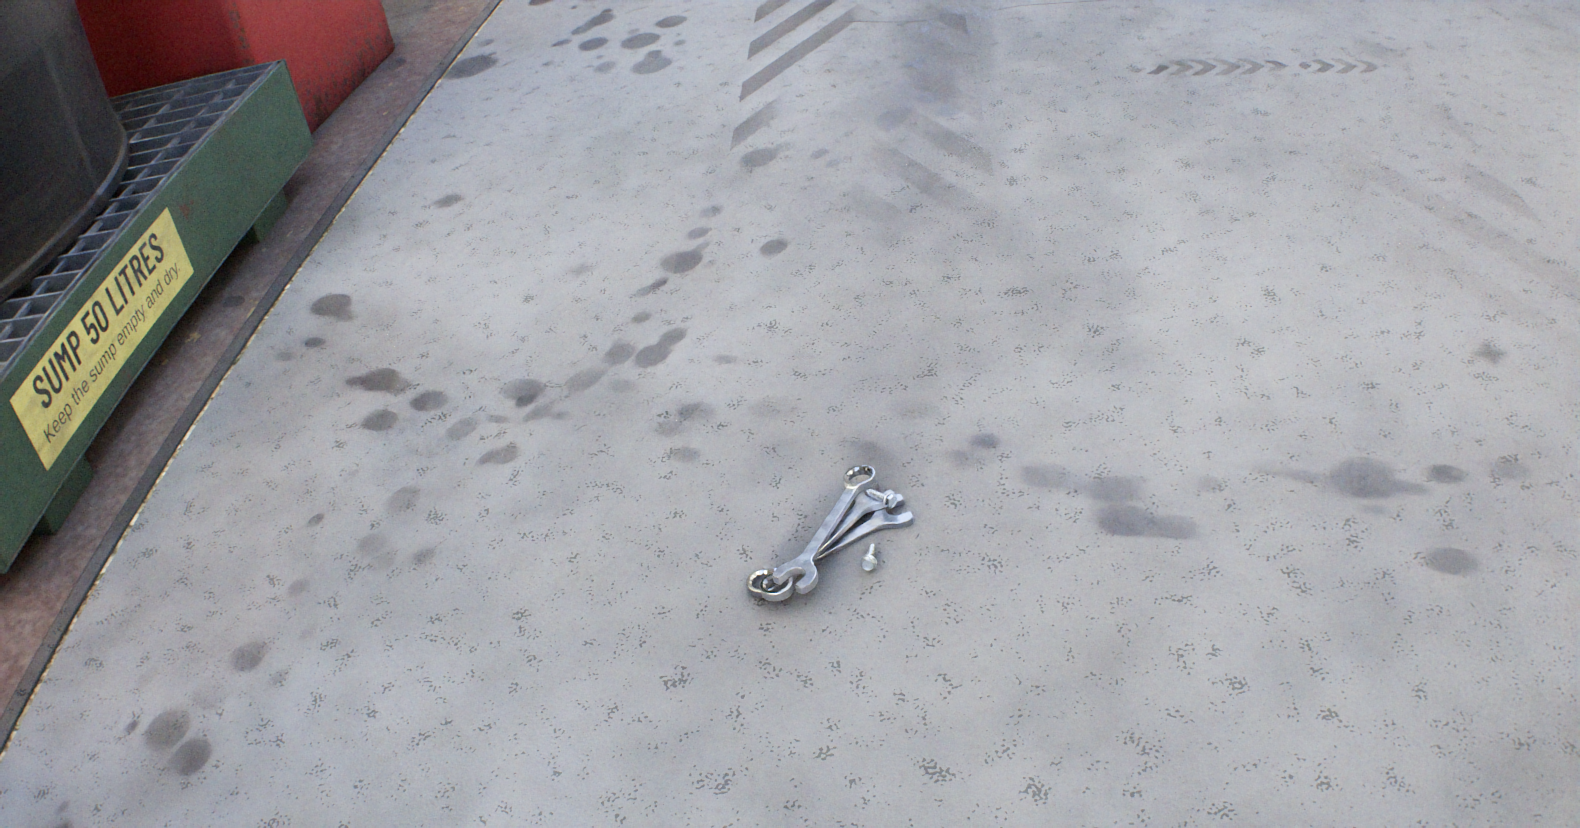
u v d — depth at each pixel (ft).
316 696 2.746
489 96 5.174
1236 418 3.011
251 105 4.379
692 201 4.196
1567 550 2.516
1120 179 3.926
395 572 3.027
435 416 3.492
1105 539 2.778
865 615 2.716
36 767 2.661
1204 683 2.440
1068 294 3.494
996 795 2.323
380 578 3.017
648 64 5.154
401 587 2.983
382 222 4.450
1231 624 2.541
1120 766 2.327
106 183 3.868
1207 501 2.817
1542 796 2.084
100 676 2.877
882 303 3.586
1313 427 2.945
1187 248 3.587
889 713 2.508
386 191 4.642
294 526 3.216
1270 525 2.730
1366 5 4.757
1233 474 2.869
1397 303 3.259
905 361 3.368
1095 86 4.442
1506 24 4.524
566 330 3.719
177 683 2.828
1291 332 3.230
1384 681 2.362
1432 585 2.520
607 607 2.841
